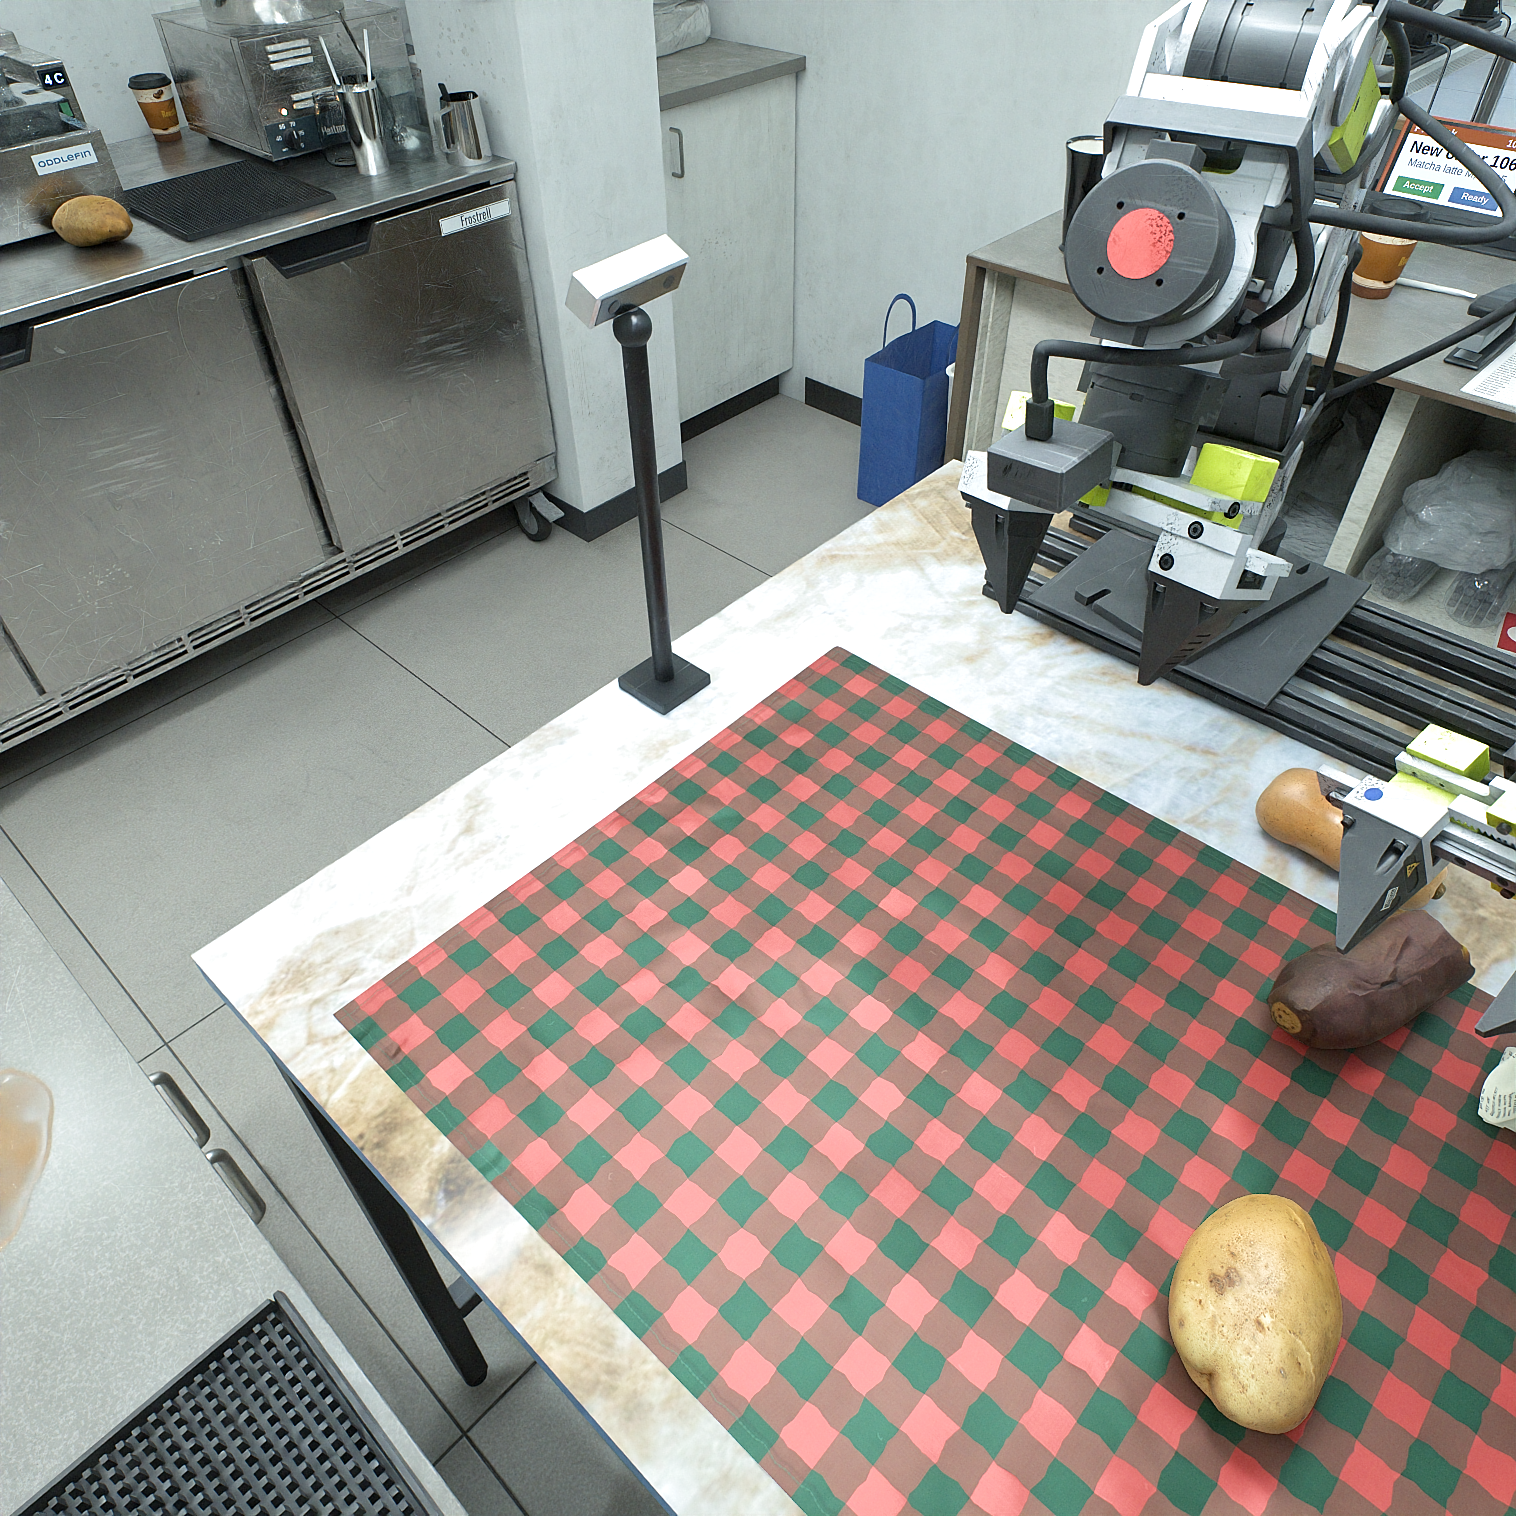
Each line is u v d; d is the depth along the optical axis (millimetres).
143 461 1973
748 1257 630
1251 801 882
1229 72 484
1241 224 469
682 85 2519
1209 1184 656
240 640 2529
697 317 2895
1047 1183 658
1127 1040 727
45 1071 718
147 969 1872
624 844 860
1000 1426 567
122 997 1832
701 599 2612
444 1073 719
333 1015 752
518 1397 1389
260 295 1996
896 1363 589
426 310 2241
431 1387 1399
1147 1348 592
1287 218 480
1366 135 614
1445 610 1686
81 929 1936
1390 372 788
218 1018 1799
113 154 2309
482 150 2201
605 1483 1320
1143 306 452
